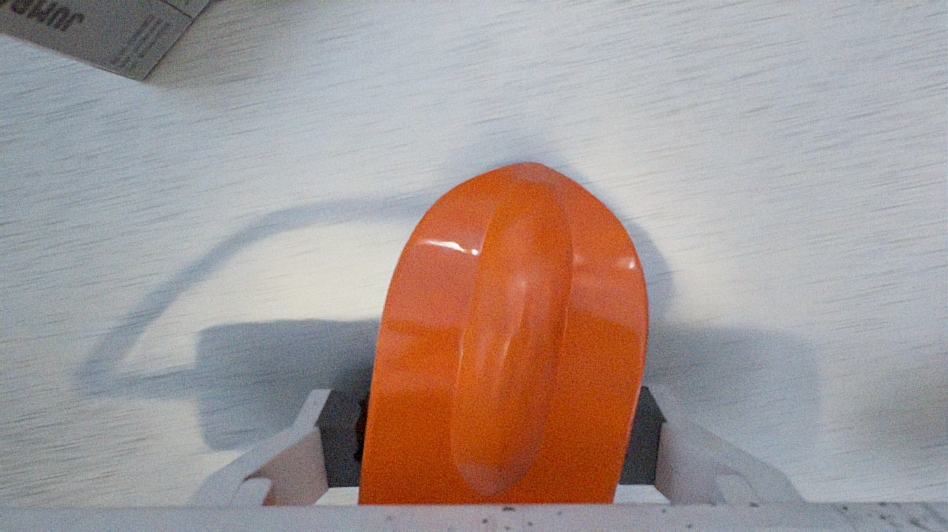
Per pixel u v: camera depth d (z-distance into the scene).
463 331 0.104
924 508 0.079
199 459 0.149
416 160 0.136
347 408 0.122
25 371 0.147
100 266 0.143
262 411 0.146
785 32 0.129
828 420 0.141
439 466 0.109
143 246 0.141
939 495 0.143
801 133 0.132
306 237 0.140
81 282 0.143
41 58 0.136
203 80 0.135
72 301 0.144
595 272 0.104
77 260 0.143
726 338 0.139
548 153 0.135
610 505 0.082
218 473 0.101
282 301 0.142
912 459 0.142
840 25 0.129
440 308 0.104
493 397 0.100
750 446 0.143
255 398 0.146
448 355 0.105
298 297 0.142
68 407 0.148
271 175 0.138
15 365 0.147
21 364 0.147
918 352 0.138
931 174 0.132
